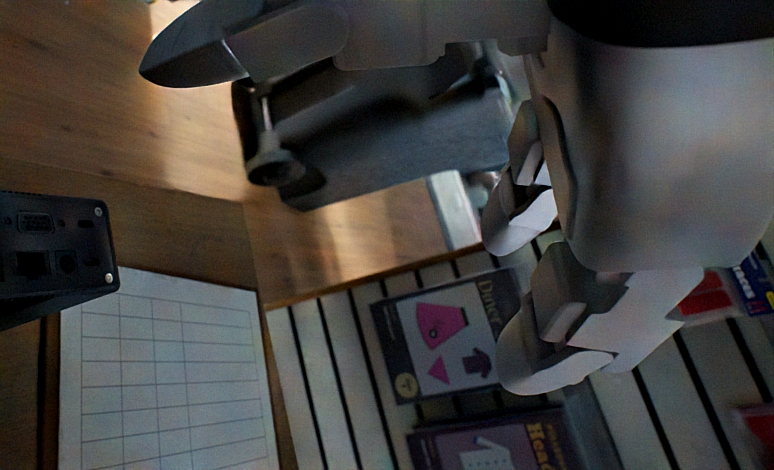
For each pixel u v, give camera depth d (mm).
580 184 108
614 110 94
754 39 79
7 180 323
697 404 1121
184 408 373
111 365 333
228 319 450
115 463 312
